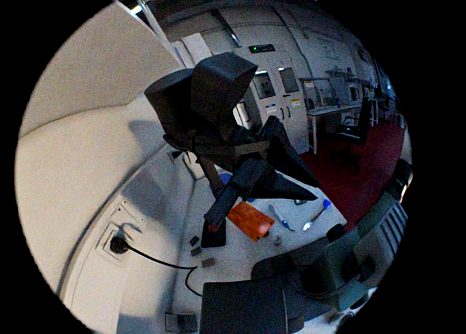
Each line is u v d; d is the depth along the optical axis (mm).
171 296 271
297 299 71
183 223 609
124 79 216
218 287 53
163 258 361
